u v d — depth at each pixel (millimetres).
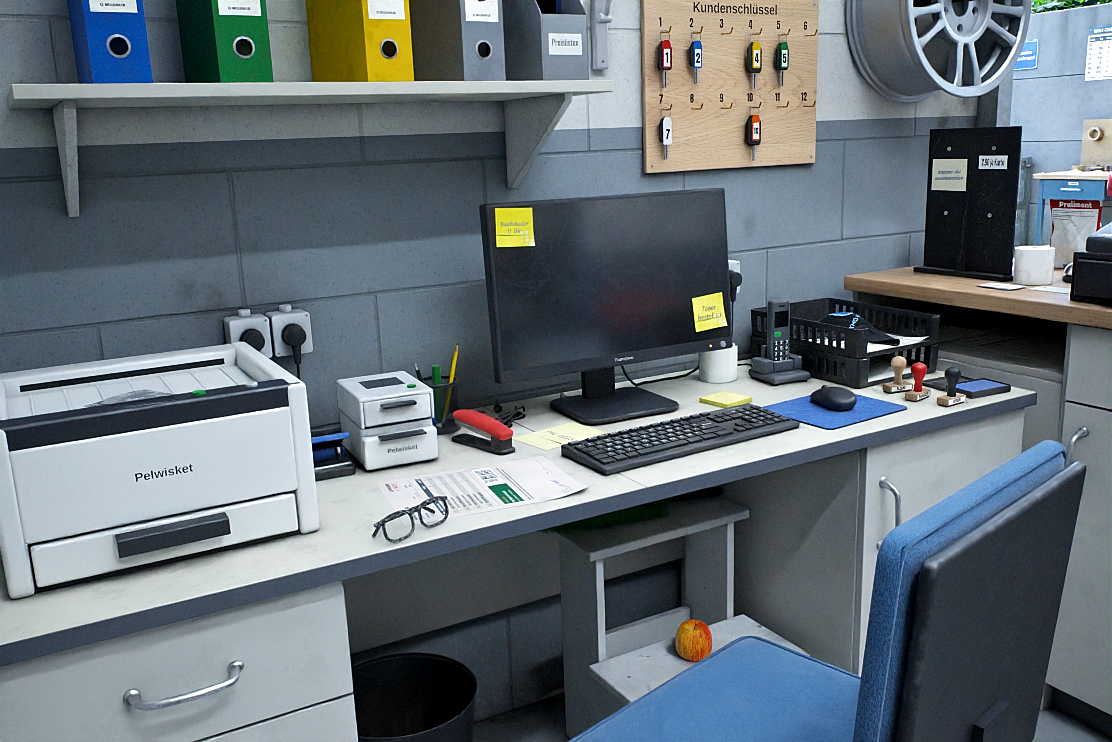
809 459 1725
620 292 1929
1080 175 7763
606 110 2107
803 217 2439
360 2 1532
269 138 1774
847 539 1906
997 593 1066
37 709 1187
